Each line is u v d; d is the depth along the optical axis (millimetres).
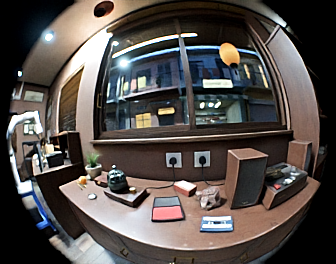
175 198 384
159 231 206
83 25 453
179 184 458
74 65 864
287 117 381
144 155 604
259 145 444
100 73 731
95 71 707
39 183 228
